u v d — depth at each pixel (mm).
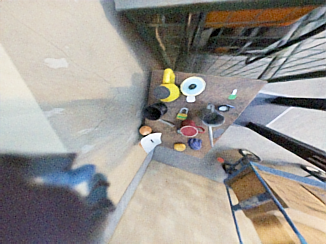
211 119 405
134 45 271
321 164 379
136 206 1173
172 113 460
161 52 347
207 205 1295
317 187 776
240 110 359
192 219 1128
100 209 60
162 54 364
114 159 409
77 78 165
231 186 1053
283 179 816
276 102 677
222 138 1231
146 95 491
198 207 1257
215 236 1018
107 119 276
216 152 1375
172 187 1467
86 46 161
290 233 571
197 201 1326
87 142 237
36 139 143
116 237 916
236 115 372
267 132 641
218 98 362
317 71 346
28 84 117
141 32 230
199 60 836
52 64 130
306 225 614
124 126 388
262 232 691
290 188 734
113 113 292
